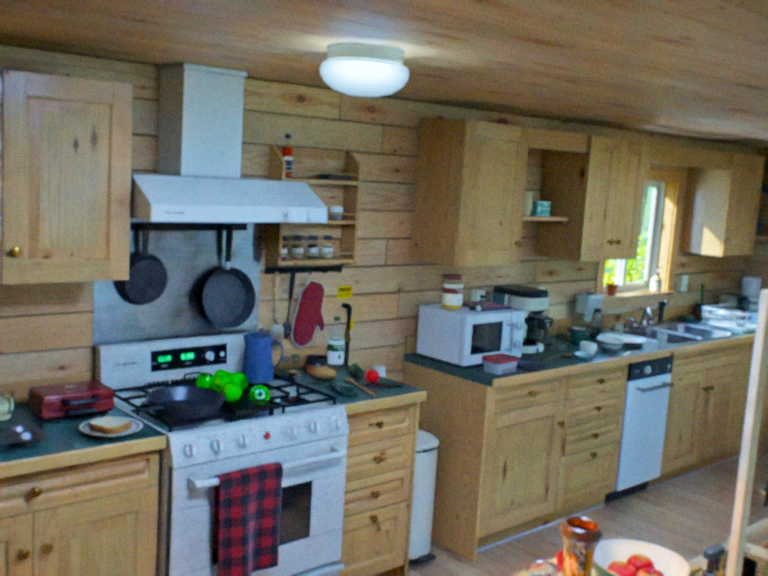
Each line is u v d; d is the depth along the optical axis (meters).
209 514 3.037
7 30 2.645
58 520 2.761
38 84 2.778
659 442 5.193
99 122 2.929
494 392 4.115
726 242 5.949
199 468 2.983
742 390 5.858
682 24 1.847
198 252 3.611
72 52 3.138
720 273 6.625
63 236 2.903
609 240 5.018
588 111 4.314
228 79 3.365
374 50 2.422
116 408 3.208
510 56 2.510
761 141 5.930
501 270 4.916
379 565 3.764
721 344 5.478
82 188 2.923
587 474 4.749
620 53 2.316
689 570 2.143
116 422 2.928
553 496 4.561
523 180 4.433
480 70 2.895
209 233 3.632
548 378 4.384
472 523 4.184
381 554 3.772
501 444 4.209
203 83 3.296
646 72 2.678
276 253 3.769
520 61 2.605
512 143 4.347
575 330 4.994
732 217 5.966
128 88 2.978
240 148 3.444
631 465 5.017
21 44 2.990
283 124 3.802
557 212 4.956
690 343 5.298
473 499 4.172
